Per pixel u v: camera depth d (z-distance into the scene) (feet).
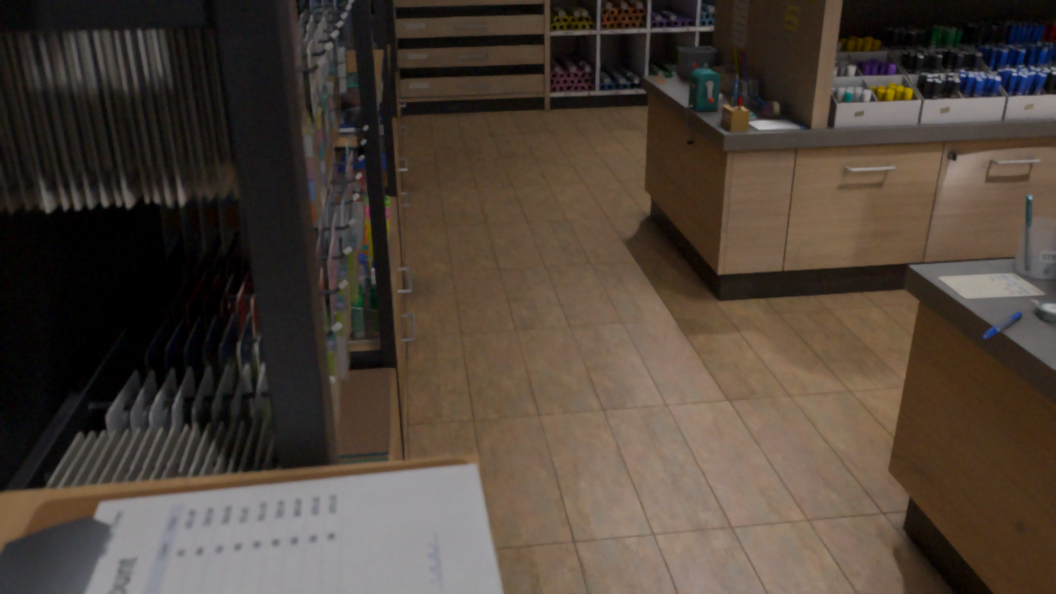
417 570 1.471
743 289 9.726
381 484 1.690
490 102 18.606
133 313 2.836
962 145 9.286
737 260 9.492
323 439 1.757
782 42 9.530
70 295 2.572
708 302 9.737
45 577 1.419
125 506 1.638
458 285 10.253
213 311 3.066
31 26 1.436
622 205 12.862
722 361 8.490
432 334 9.098
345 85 4.708
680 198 10.697
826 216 9.417
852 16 10.126
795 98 9.296
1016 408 4.810
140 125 1.755
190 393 2.527
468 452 7.140
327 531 1.565
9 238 2.212
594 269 10.648
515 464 6.980
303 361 1.685
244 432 2.278
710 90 9.651
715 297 9.856
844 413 7.609
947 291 5.275
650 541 6.124
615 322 9.303
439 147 16.038
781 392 7.945
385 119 9.325
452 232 11.901
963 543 5.374
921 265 5.651
